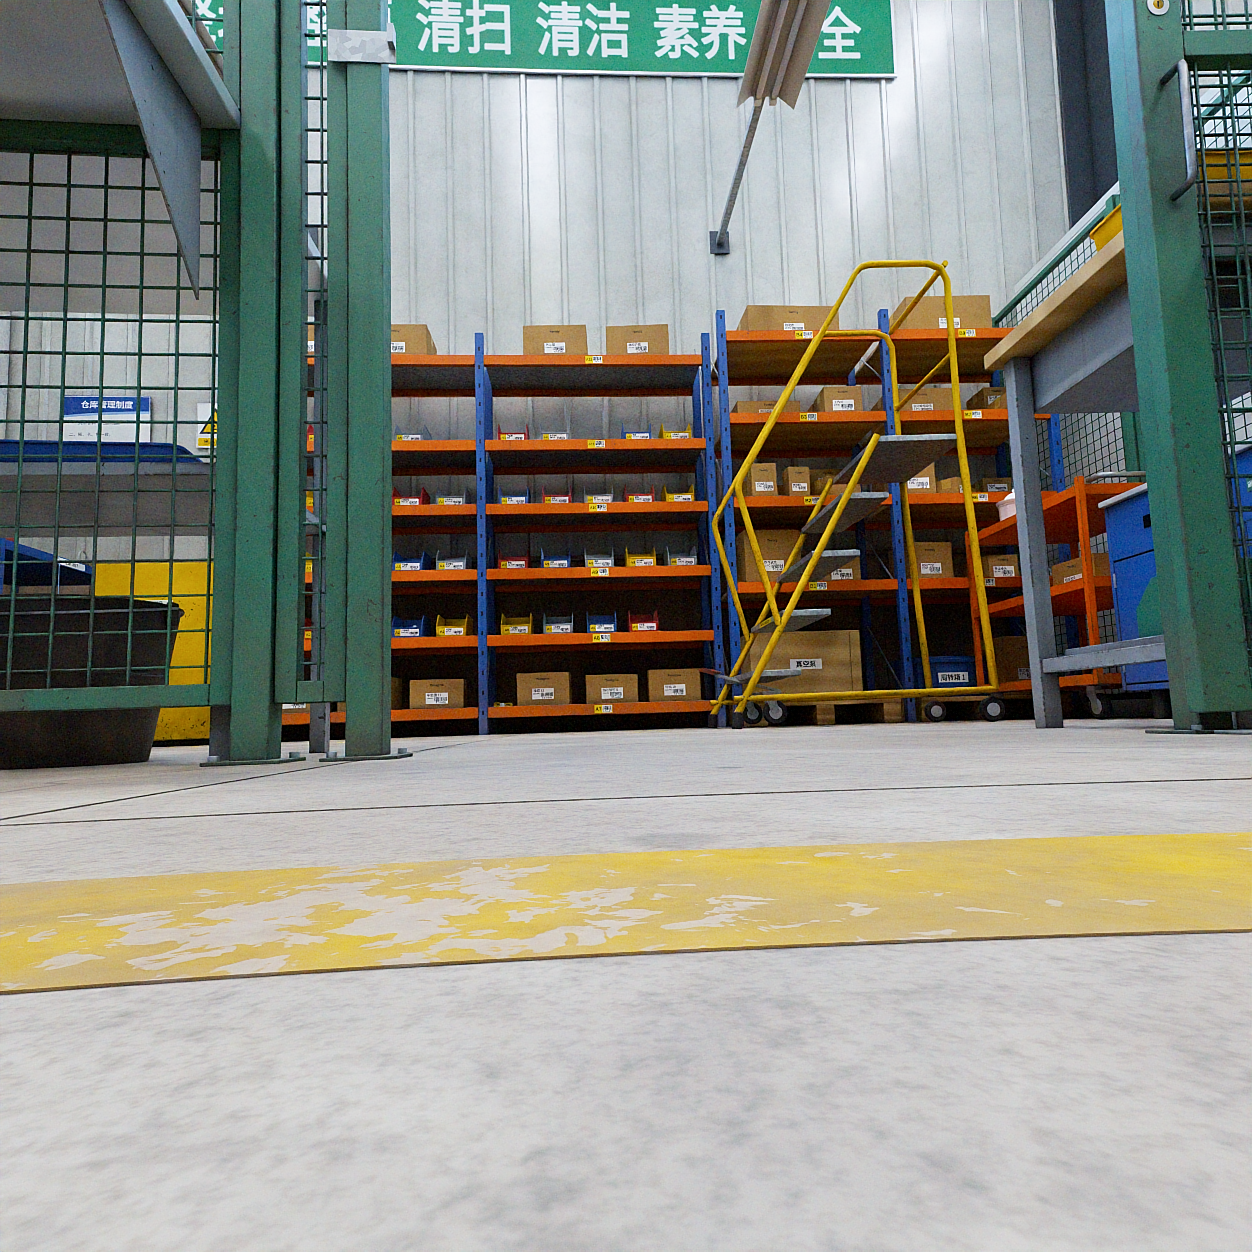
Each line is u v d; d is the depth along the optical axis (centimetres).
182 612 142.6
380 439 113.3
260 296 114.7
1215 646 111.5
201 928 15.9
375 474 112.6
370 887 19.3
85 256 148.8
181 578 390.8
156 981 12.7
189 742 387.7
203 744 387.9
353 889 19.1
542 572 405.5
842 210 498.0
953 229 500.7
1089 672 390.0
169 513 141.0
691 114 499.7
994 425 434.3
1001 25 518.9
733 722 313.6
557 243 484.6
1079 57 513.0
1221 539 113.4
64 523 145.9
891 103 508.4
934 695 374.6
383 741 108.9
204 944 14.7
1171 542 115.5
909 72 511.5
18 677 124.0
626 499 418.3
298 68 120.2
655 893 17.5
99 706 107.7
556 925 15.0
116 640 129.3
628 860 21.7
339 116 119.7
